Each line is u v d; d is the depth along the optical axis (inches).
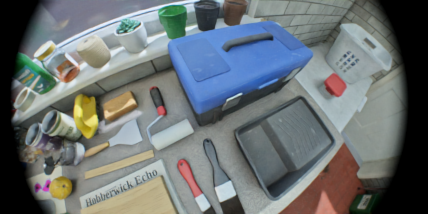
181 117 14.50
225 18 14.84
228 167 11.99
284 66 10.06
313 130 12.46
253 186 11.11
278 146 12.62
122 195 9.10
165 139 11.53
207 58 9.52
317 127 12.53
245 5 12.62
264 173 11.64
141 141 12.83
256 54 10.24
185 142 13.08
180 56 9.64
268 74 9.63
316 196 37.11
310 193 37.89
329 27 32.06
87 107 12.95
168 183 10.60
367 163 39.18
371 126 36.73
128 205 8.75
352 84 22.76
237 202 9.95
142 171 10.93
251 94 11.77
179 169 11.25
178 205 9.70
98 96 15.40
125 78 16.03
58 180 7.94
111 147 12.20
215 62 9.33
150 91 15.03
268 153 12.67
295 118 13.32
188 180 10.79
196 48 10.11
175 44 10.44
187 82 8.53
